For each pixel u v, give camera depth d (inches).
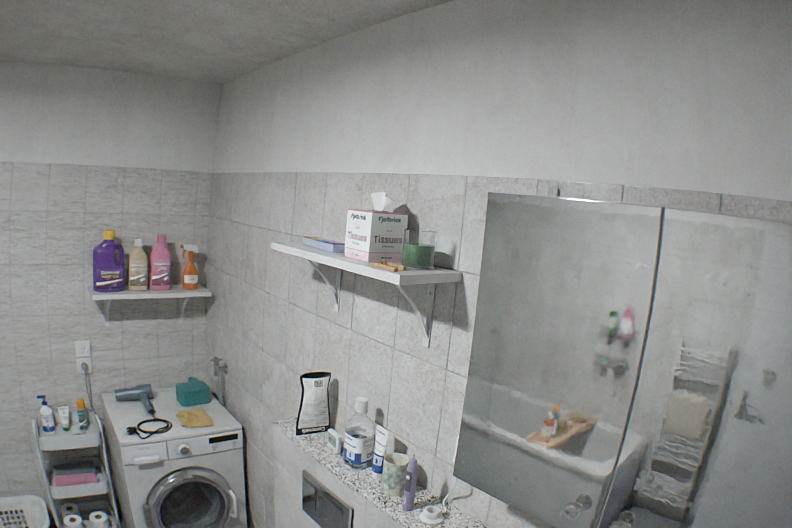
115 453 75.03
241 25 58.51
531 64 40.57
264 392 78.50
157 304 92.66
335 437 55.92
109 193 83.29
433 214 49.48
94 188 81.06
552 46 38.81
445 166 48.54
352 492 49.20
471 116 45.95
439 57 49.04
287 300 71.80
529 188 40.91
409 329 51.99
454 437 46.88
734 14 26.33
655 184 32.49
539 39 39.77
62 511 74.18
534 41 40.19
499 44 43.15
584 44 36.43
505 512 41.60
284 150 73.47
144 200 88.41
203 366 100.89
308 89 68.63
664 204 31.79
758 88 25.76
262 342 78.51
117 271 80.85
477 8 44.98
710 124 28.89
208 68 81.80
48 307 76.80
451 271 46.45
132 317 89.15
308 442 57.99
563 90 38.26
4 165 67.80
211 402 90.65
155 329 92.77
